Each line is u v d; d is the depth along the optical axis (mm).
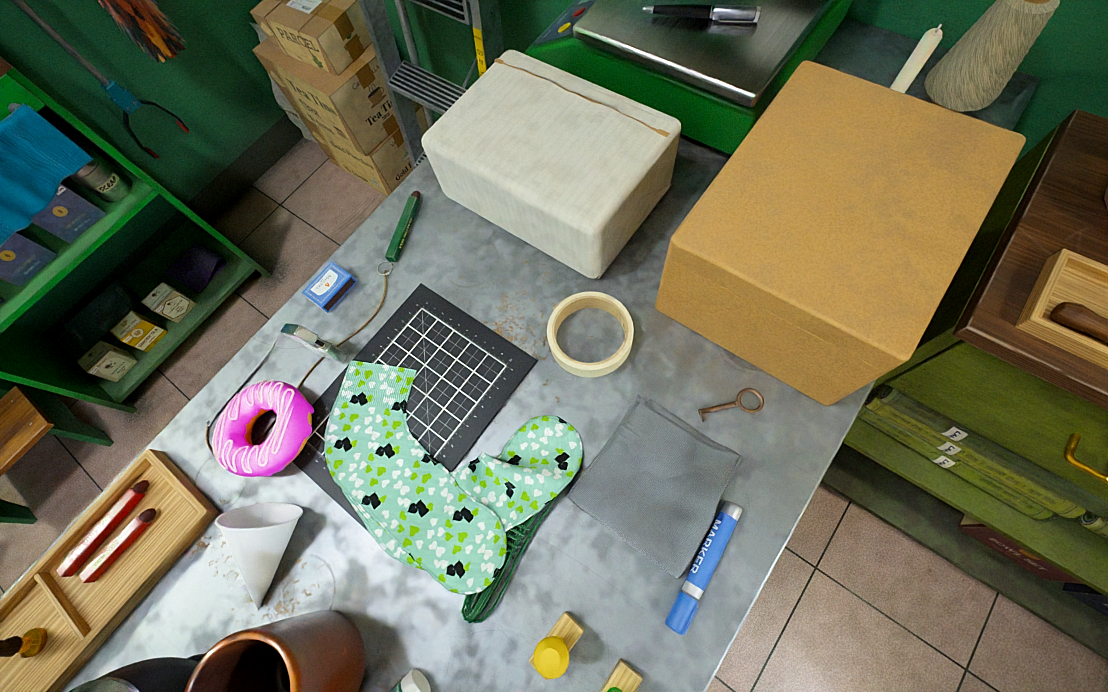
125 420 1472
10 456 1232
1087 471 522
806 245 384
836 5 548
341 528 470
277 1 1262
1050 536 801
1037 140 631
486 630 423
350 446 493
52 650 452
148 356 1466
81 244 1165
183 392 1486
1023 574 1011
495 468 451
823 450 448
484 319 538
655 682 396
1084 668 1005
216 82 1513
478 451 483
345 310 563
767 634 1088
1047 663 1015
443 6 930
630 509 433
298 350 550
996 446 726
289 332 480
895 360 347
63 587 473
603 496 438
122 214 1187
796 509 432
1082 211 529
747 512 435
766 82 479
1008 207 588
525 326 529
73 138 1309
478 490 463
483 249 573
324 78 1296
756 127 433
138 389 1508
